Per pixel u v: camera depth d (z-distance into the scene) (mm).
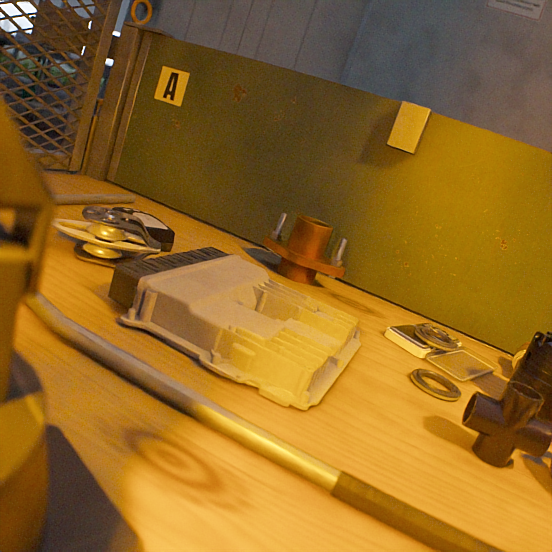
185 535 233
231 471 290
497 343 724
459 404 491
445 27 1745
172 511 245
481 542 268
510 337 715
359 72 1896
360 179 768
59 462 238
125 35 879
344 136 768
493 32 1683
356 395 439
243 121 830
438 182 723
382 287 781
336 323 496
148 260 479
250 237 858
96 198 764
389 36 1829
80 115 897
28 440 150
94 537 203
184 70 859
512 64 1676
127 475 258
